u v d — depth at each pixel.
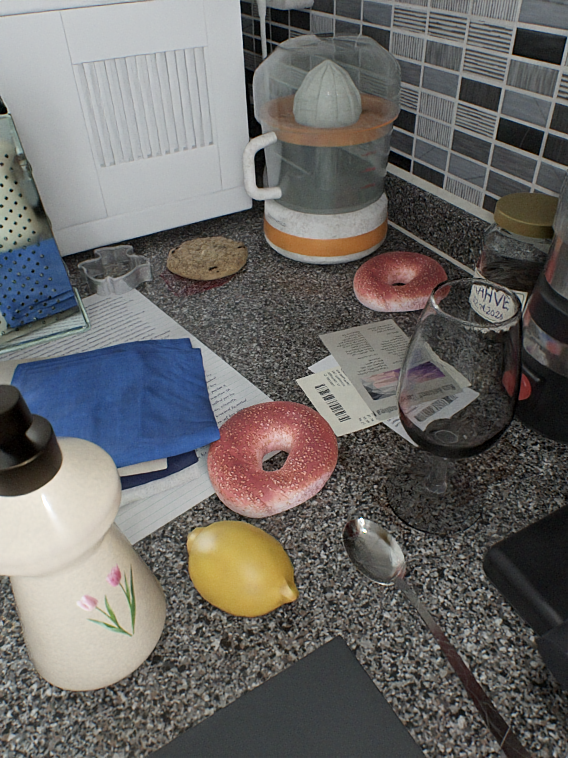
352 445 0.423
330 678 0.274
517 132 0.525
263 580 0.296
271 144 0.565
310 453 0.385
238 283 0.606
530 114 0.507
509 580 0.310
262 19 0.744
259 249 0.664
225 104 0.632
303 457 0.384
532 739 0.272
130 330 0.544
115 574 0.266
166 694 0.293
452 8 0.542
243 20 0.898
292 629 0.318
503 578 0.313
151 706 0.288
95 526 0.229
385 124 0.549
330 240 0.602
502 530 0.363
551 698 0.286
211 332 0.539
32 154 0.564
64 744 0.276
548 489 0.387
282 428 0.405
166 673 0.301
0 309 0.500
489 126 0.551
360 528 0.362
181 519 0.377
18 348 0.522
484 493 0.386
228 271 0.614
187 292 0.595
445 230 0.625
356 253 0.619
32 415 0.232
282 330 0.538
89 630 0.264
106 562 0.259
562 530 0.327
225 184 0.686
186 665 0.304
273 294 0.588
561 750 0.268
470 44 0.538
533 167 0.523
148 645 0.294
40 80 0.533
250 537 0.310
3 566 0.218
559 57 0.465
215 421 0.427
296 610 0.326
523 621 0.317
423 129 0.631
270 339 0.528
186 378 0.474
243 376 0.488
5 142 0.435
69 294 0.521
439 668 0.299
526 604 0.302
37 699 0.292
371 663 0.302
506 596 0.316
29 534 0.219
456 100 0.576
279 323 0.547
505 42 0.504
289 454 0.393
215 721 0.260
